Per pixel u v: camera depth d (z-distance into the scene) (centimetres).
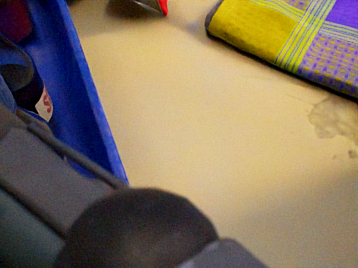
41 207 5.4
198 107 32.4
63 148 6.8
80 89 30.1
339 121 31.6
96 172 6.4
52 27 36.9
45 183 5.8
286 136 30.7
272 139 30.6
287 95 33.2
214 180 28.4
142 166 29.1
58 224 5.1
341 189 28.1
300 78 34.4
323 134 30.9
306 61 33.5
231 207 27.2
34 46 36.2
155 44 36.8
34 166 6.0
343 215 26.9
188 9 39.9
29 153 6.2
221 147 30.1
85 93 28.6
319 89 33.6
